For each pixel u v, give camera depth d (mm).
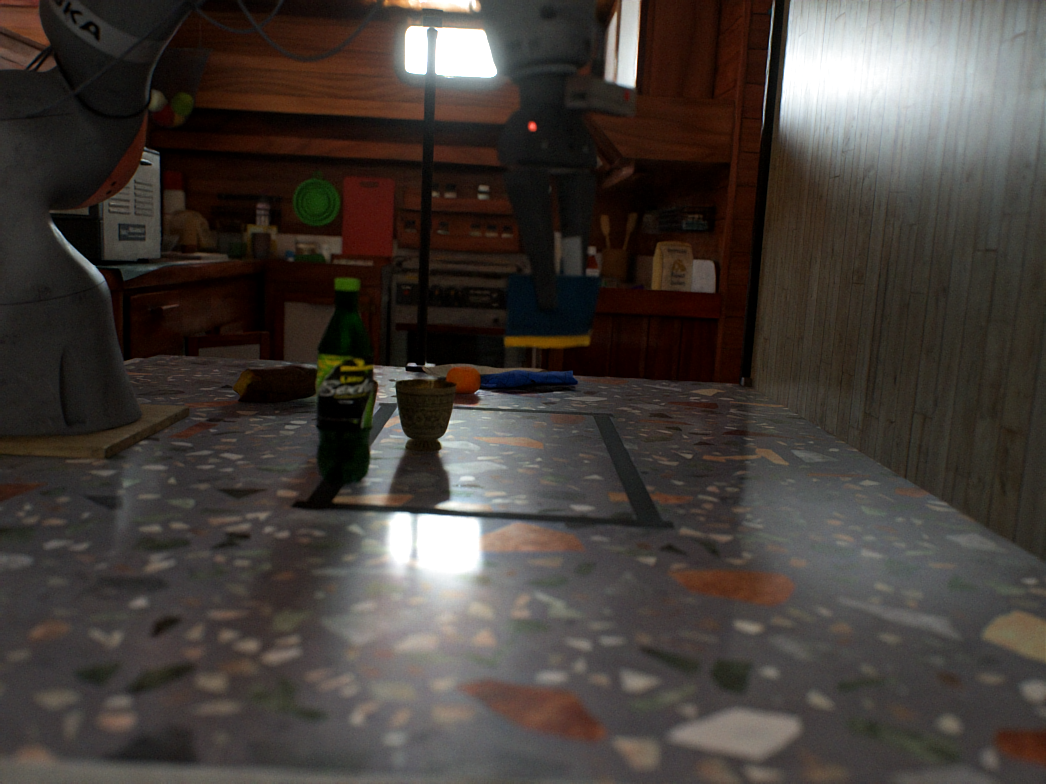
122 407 1220
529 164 835
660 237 3515
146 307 2327
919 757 529
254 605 696
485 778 486
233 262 3079
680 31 2724
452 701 566
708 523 971
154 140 3815
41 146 1112
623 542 893
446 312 3562
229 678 580
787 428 1542
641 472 1181
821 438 1470
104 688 560
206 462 1117
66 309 1160
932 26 1206
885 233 1327
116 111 1128
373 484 1057
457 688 583
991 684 627
